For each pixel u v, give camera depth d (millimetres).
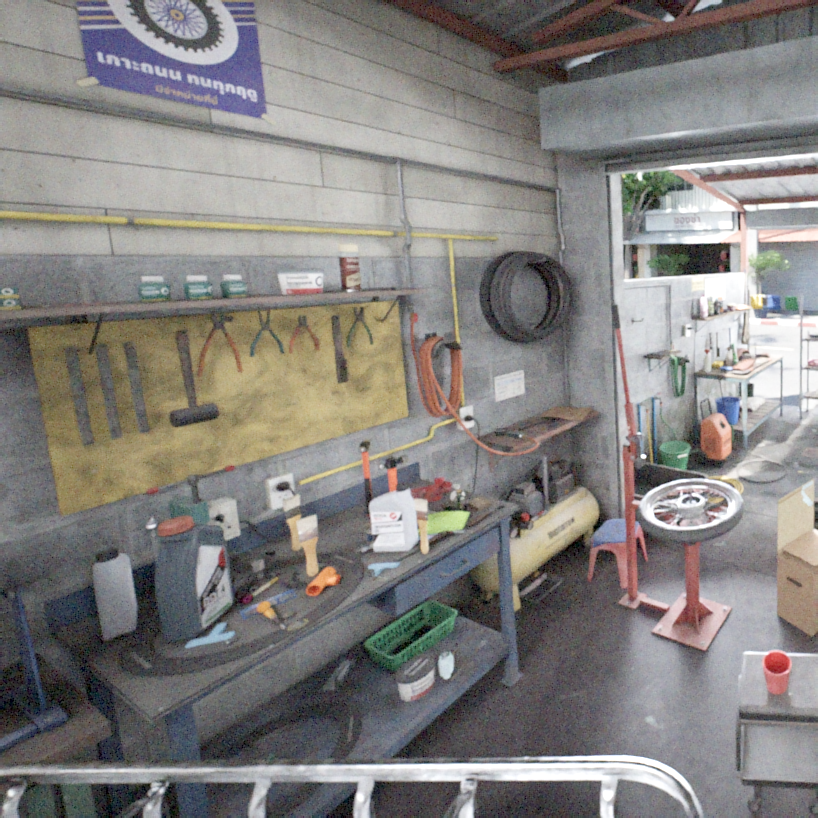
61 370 1411
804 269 15920
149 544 1604
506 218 2864
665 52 2875
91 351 1452
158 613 1499
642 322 4175
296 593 1588
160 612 1369
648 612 2639
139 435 1554
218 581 1466
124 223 1519
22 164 1364
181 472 1643
